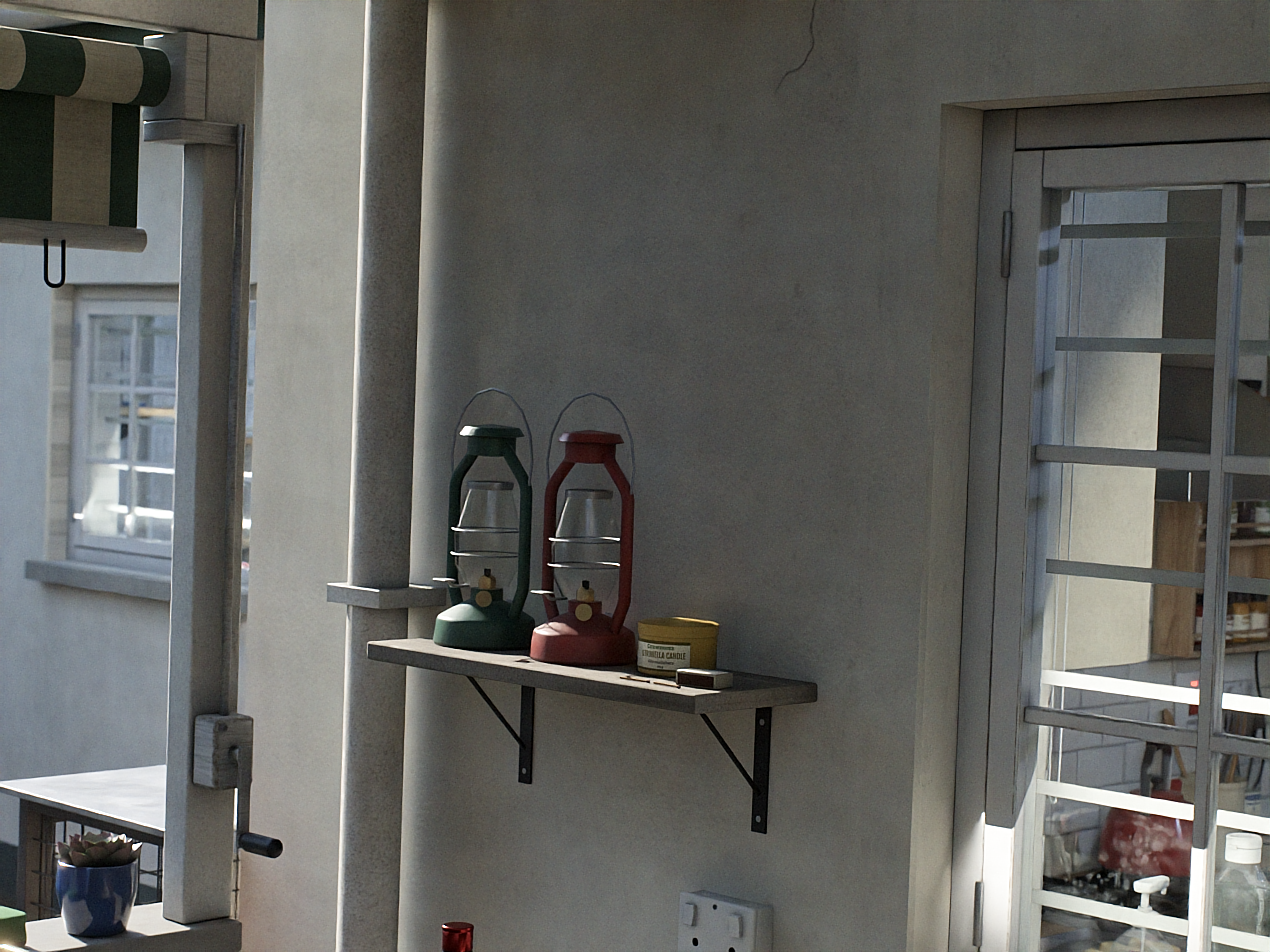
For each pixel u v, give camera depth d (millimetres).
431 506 3277
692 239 2938
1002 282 2693
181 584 3118
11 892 7330
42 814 3857
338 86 3412
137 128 3070
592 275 3059
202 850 3133
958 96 2644
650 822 2993
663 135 2971
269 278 3525
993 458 2703
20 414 7295
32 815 3841
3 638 7369
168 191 6754
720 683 2714
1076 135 2624
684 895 2899
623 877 3026
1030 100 2606
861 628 2742
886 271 2715
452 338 3246
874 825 2731
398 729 3234
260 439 3542
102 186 3039
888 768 2716
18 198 2959
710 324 2918
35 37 2900
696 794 2938
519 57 3151
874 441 2728
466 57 3223
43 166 2980
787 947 2838
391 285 3190
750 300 2873
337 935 3257
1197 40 2436
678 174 2954
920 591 2684
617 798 3033
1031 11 2576
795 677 2827
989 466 2707
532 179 3135
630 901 3018
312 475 3458
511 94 3162
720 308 2907
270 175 3522
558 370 3103
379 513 3202
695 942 2894
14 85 2896
